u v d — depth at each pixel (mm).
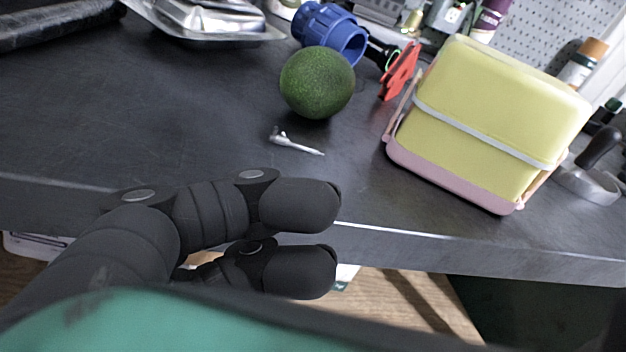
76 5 321
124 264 73
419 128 332
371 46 612
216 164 252
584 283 387
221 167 252
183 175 231
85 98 258
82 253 71
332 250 126
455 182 339
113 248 74
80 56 302
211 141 273
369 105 465
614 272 385
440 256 300
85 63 296
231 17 410
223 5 403
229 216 110
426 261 301
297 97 326
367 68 610
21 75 252
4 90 233
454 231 296
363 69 596
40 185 189
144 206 96
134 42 362
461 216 321
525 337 1164
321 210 111
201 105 310
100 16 347
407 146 344
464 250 301
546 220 381
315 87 319
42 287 60
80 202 201
